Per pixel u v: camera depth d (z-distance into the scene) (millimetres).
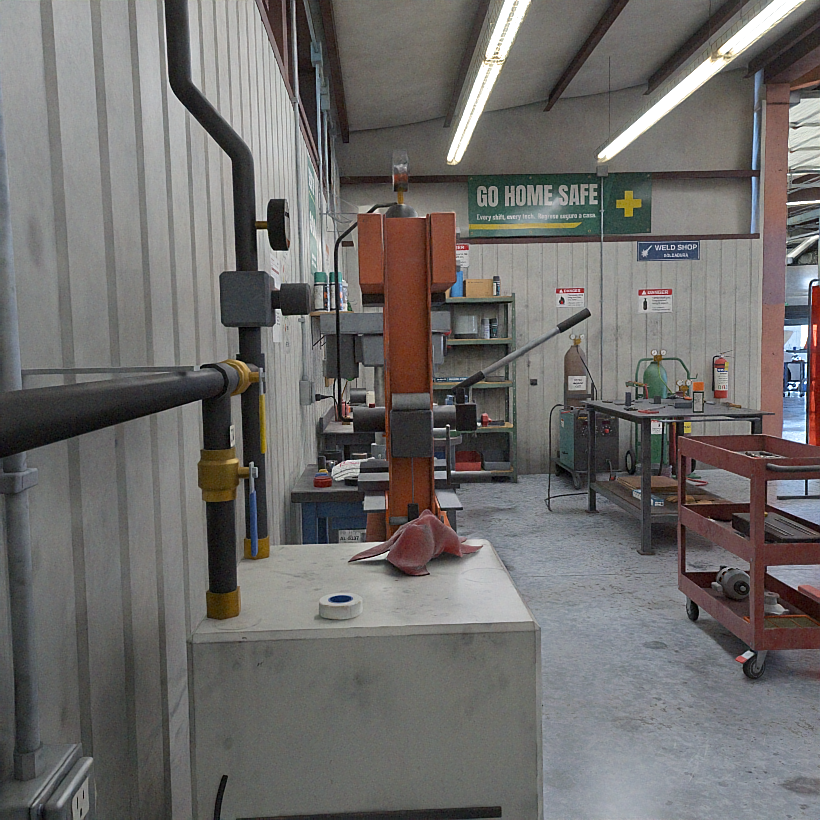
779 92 7896
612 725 2756
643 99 8030
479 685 890
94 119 946
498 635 886
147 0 1188
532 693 893
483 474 1690
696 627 3679
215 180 1652
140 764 1064
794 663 3261
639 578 4449
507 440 8012
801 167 12334
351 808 894
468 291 7601
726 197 8126
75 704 846
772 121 7914
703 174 7926
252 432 1172
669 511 5016
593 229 7916
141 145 1139
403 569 1071
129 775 1045
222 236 1710
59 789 678
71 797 679
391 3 5049
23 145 753
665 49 6939
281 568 1132
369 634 882
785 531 3262
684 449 3699
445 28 5617
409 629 886
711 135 8070
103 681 930
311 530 2668
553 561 4825
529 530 5638
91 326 915
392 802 896
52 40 834
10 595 675
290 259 3064
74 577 870
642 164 8073
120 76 1049
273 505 2412
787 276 14601
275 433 2496
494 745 896
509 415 8027
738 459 3151
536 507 6427
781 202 7978
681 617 3814
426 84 6748
